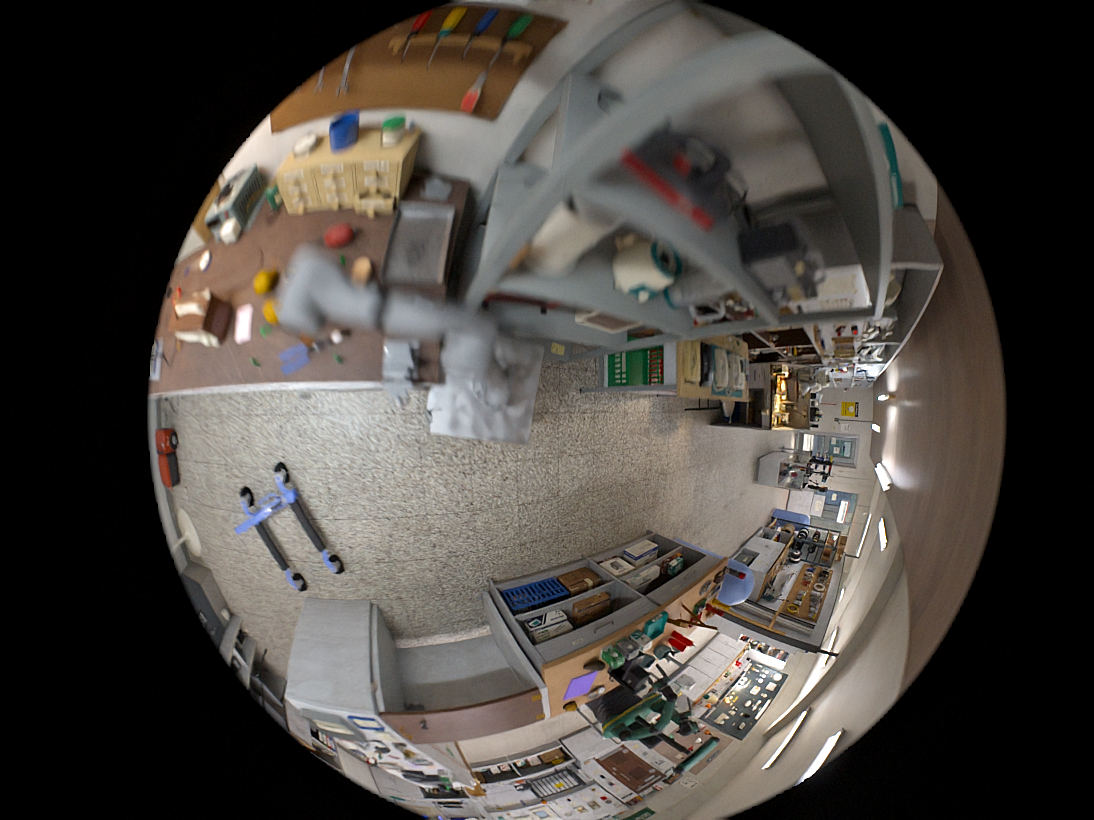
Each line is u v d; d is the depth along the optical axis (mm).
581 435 1934
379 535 1184
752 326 735
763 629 2373
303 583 791
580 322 1121
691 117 329
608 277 723
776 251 399
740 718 1904
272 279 289
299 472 909
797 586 3011
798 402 2473
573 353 1866
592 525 2034
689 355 1165
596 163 204
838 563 3126
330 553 981
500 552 1618
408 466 1302
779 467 3650
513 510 1667
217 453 475
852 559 4183
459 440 1467
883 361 1337
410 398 1300
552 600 1721
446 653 1199
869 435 4356
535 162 564
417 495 1329
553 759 1534
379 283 505
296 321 147
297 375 400
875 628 810
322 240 364
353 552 1075
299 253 342
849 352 1281
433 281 557
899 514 821
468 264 855
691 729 670
